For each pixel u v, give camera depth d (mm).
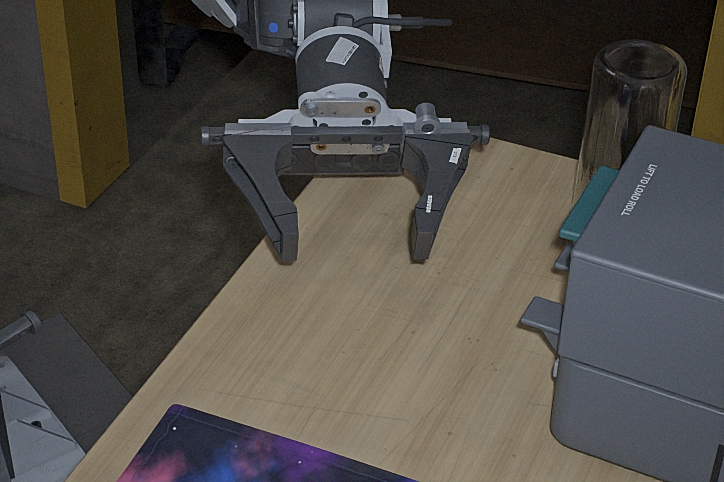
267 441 836
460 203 1025
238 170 898
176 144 2706
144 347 2263
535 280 959
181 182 2611
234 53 2970
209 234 2493
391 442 839
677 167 809
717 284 729
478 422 854
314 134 902
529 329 920
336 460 825
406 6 2809
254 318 922
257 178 865
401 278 957
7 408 1422
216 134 895
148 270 2413
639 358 767
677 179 800
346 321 922
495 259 975
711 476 790
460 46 2694
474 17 2781
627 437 802
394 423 852
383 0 962
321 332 913
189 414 851
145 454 826
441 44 2698
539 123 2792
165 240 2477
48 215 2525
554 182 1047
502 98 2860
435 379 882
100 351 2254
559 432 824
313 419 853
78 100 2414
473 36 2724
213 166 2653
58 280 2387
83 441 1451
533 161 1068
